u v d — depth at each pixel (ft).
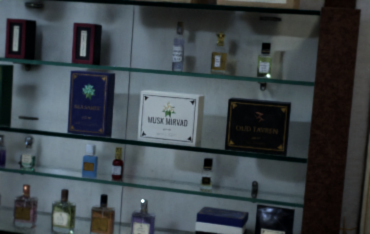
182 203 6.701
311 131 5.484
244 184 6.536
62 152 6.970
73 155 6.943
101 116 6.022
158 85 6.667
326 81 5.425
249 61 6.432
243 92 6.469
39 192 7.067
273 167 6.455
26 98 7.020
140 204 6.808
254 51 6.413
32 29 6.699
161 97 5.869
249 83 6.448
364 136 6.246
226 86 6.504
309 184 5.521
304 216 5.551
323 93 5.438
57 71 6.913
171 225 6.746
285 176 6.434
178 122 5.847
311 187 5.519
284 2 5.581
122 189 6.860
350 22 5.345
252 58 6.423
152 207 6.780
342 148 5.435
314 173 5.504
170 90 6.641
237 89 6.481
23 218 6.413
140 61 6.692
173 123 5.859
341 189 5.462
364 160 6.262
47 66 6.936
